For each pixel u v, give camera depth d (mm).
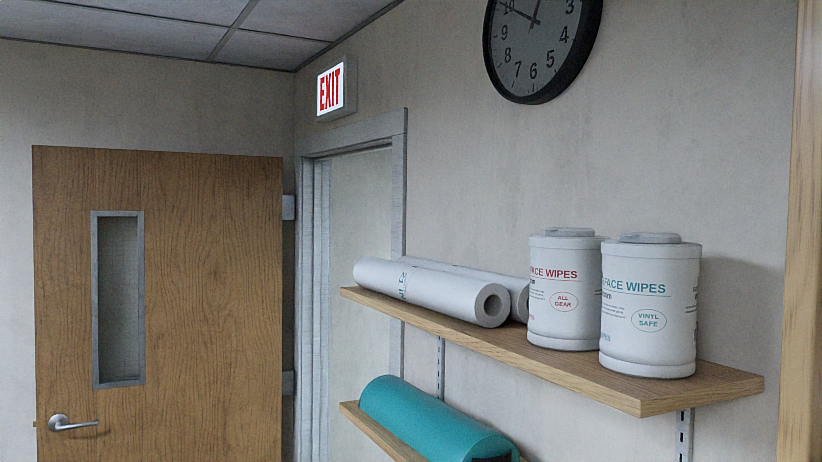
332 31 2044
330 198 2657
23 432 2279
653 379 747
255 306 2522
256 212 2503
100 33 2111
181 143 2484
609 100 1019
